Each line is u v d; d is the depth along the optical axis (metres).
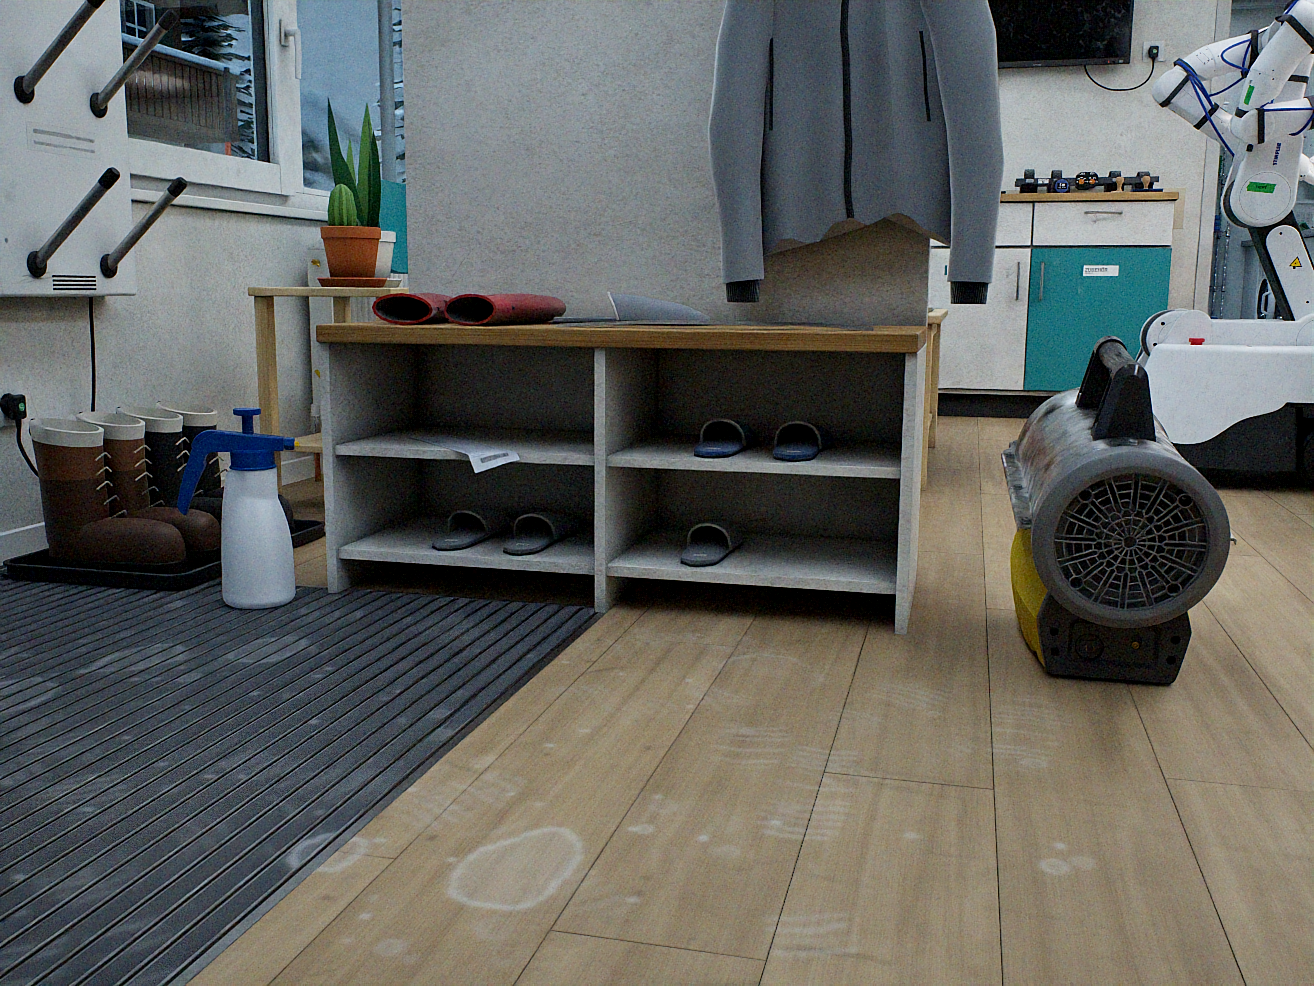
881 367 2.193
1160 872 1.131
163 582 2.143
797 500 2.267
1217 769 1.376
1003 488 3.313
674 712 1.550
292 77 3.501
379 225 3.140
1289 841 1.197
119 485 2.327
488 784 1.322
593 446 2.113
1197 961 0.981
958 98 1.957
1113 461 1.558
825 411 2.229
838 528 2.257
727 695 1.616
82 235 2.408
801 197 2.075
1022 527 1.647
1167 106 3.627
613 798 1.288
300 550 2.486
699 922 1.037
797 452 1.966
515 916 1.046
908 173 2.020
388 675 1.691
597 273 2.295
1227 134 3.572
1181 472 1.544
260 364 2.723
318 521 2.632
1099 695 1.625
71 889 1.087
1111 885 1.106
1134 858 1.159
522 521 2.219
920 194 2.035
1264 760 1.403
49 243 2.266
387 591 2.154
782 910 1.059
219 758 1.396
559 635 1.890
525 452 2.031
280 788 1.309
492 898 1.076
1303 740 1.467
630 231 2.267
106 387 2.611
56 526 2.227
